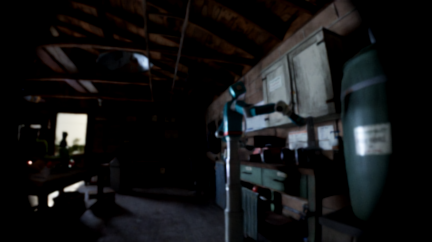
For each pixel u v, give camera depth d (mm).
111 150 5240
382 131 568
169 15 1447
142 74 5119
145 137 5598
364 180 641
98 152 4849
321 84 1202
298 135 1736
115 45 2059
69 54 3959
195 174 4241
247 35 2430
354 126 704
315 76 1254
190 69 3315
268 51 2437
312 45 1269
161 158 5551
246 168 1707
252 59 2667
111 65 2855
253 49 2649
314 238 895
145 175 5052
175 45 3270
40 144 4632
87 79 3013
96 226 1985
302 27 1668
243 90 1400
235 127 1349
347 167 778
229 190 1324
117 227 2018
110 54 2633
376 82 596
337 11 1258
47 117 4807
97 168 2114
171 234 1912
